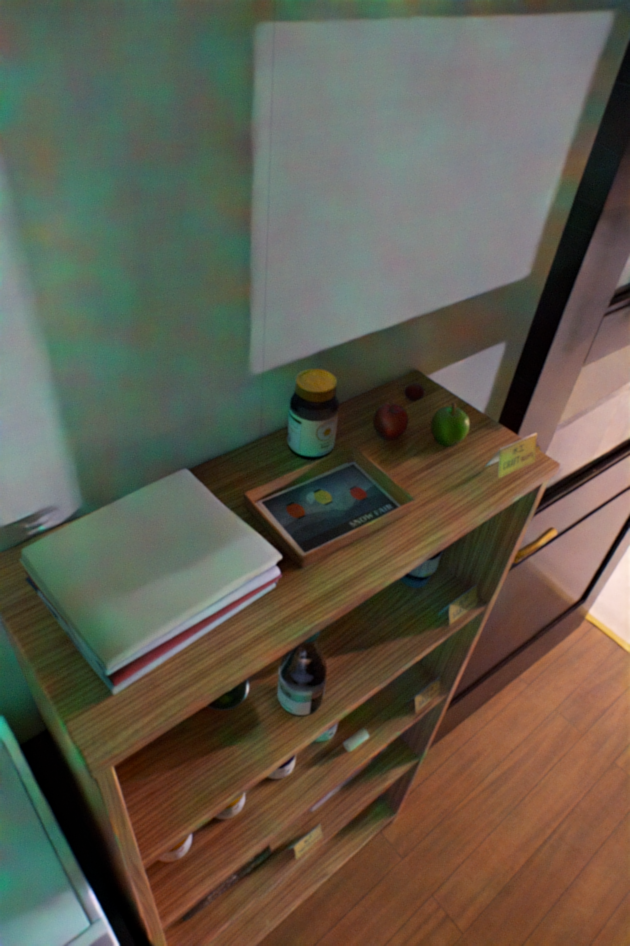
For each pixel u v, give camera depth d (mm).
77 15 471
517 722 2002
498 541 1010
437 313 989
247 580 648
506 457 844
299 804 1106
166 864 1024
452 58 720
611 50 895
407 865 1684
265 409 859
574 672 2149
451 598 1090
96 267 591
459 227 902
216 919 1228
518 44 773
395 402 959
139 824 797
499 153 866
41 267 559
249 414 844
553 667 2157
